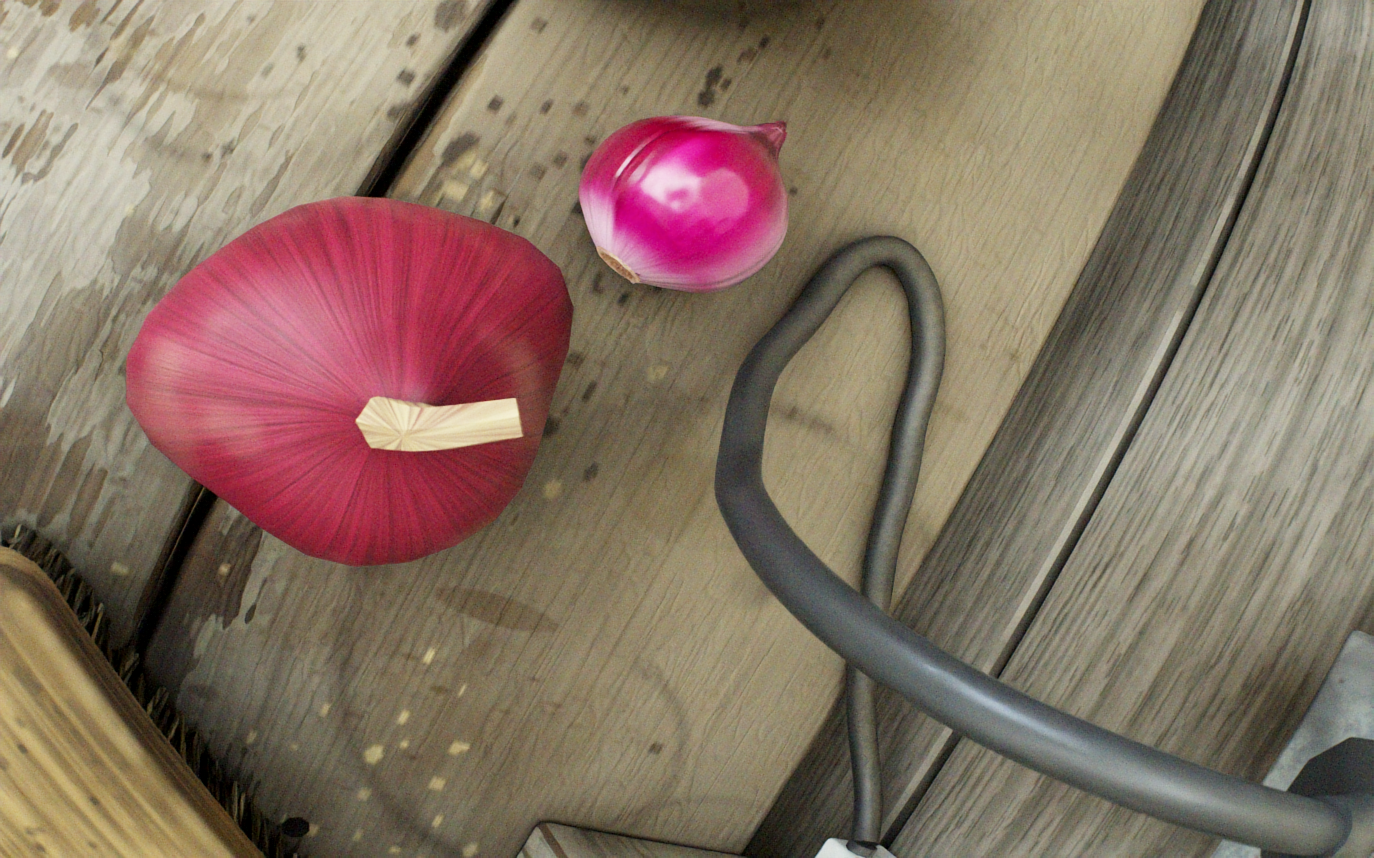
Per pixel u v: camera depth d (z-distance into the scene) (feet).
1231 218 0.890
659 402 0.723
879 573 0.810
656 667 0.773
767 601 0.799
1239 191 0.888
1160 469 0.828
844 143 0.735
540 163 0.649
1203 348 0.844
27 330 0.543
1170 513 0.800
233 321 0.440
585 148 0.659
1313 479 0.702
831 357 0.772
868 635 0.363
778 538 0.430
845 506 0.808
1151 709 0.728
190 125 0.556
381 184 0.678
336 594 0.660
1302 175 0.820
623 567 0.742
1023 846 0.755
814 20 0.702
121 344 0.569
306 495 0.477
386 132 0.606
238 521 0.623
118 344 0.569
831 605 0.381
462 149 0.627
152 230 0.562
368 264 0.463
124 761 0.476
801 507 0.792
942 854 0.813
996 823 0.788
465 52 0.690
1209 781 0.300
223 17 0.546
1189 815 0.298
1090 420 0.920
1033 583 0.888
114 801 0.476
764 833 1.001
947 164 0.775
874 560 0.810
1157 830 0.669
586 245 0.675
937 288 0.769
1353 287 0.735
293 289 0.445
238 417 0.453
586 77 0.647
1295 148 0.838
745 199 0.578
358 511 0.482
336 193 0.602
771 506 0.468
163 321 0.452
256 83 0.565
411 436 0.400
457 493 0.492
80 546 0.583
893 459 0.800
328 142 0.592
